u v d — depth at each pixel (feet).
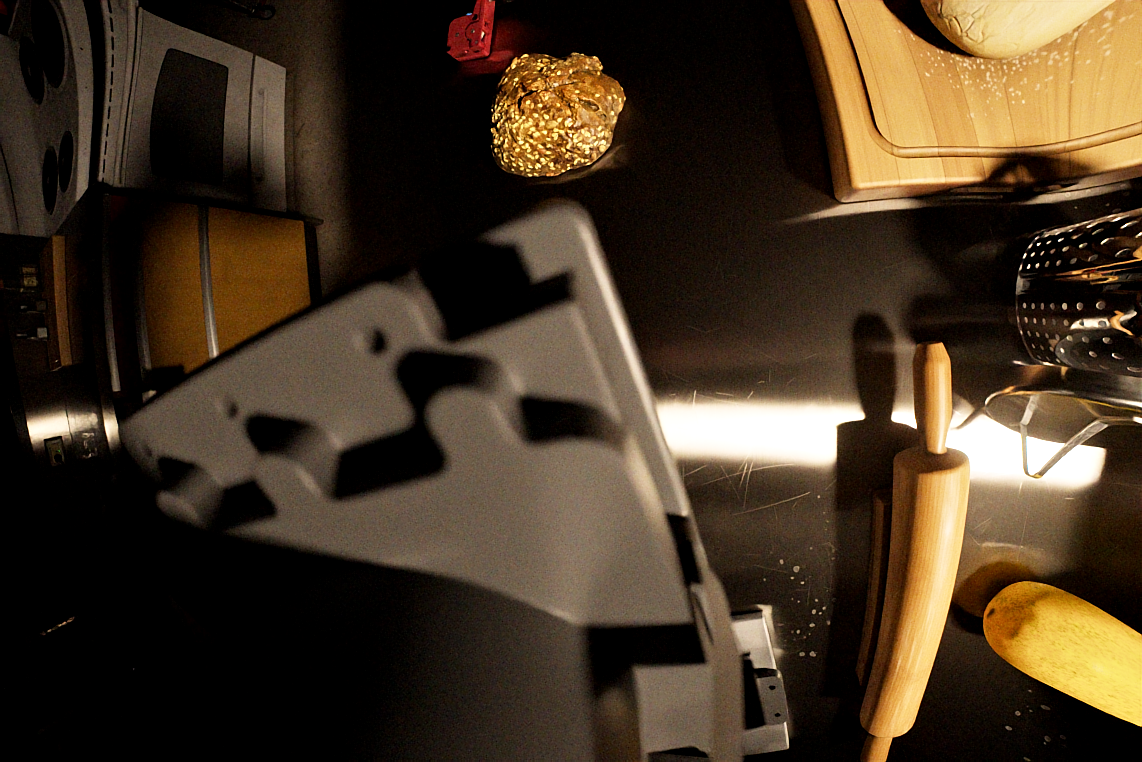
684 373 1.090
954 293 0.829
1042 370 0.558
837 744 1.023
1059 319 0.564
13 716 11.911
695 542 0.197
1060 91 0.563
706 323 1.055
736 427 1.059
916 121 0.701
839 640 1.011
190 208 3.638
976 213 0.777
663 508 0.212
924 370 0.761
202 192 4.200
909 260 0.863
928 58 0.656
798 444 1.009
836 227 0.916
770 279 0.987
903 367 0.897
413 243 4.884
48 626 3.265
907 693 0.754
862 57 0.719
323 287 5.496
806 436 1.000
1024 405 0.633
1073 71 0.554
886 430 0.927
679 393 1.101
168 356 3.455
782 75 0.904
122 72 2.977
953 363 0.848
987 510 0.831
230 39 5.910
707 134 0.992
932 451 0.769
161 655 3.625
